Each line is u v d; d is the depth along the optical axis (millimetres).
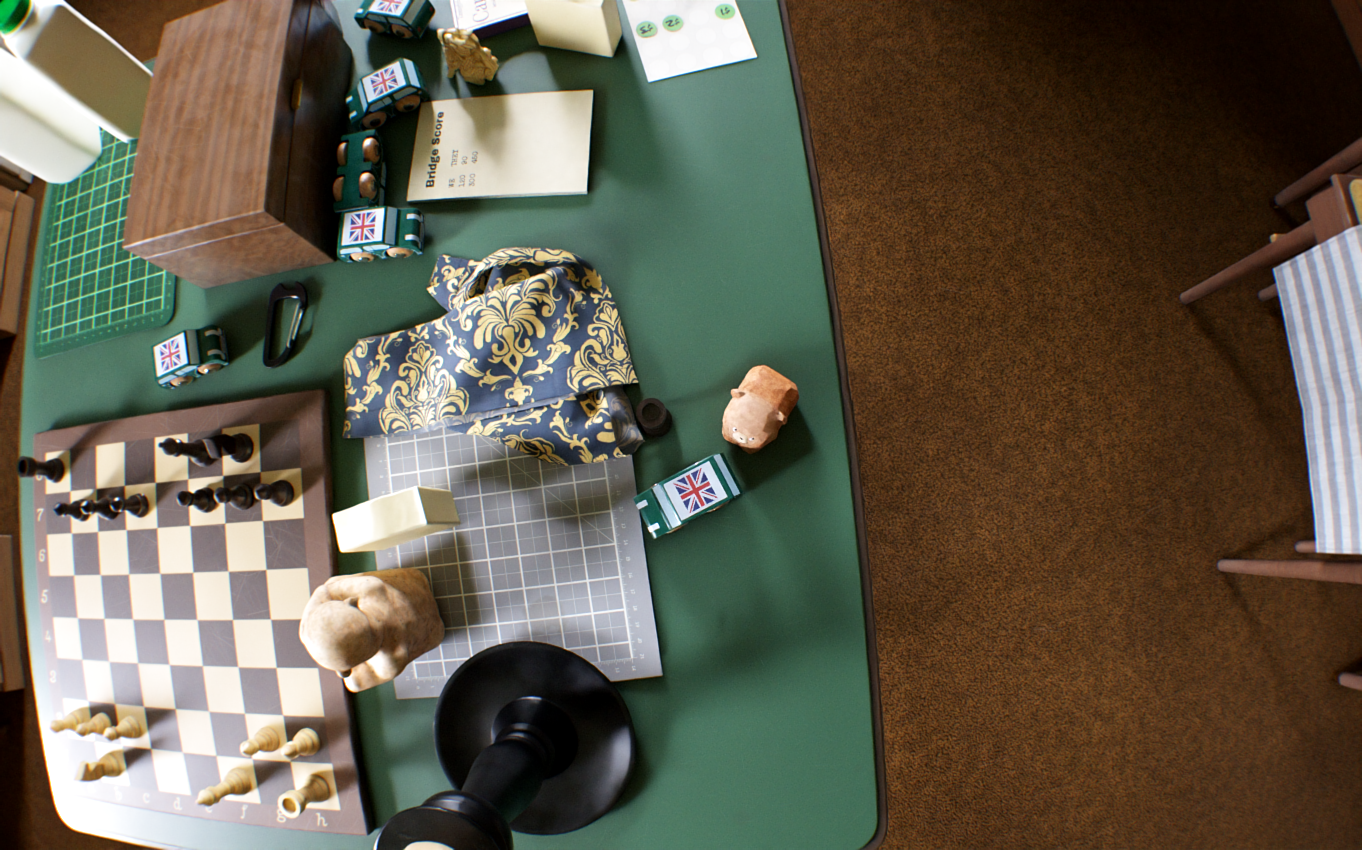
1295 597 1238
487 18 620
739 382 593
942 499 1282
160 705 554
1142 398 1295
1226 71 1381
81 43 486
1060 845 1197
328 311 608
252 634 562
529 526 580
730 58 627
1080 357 1306
